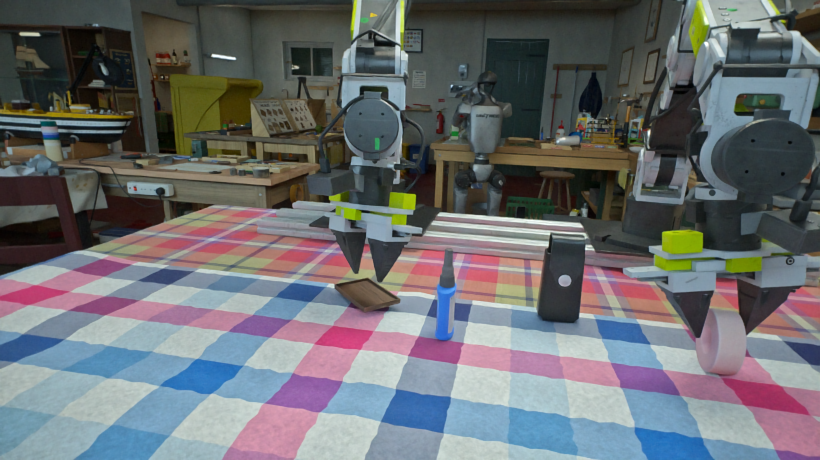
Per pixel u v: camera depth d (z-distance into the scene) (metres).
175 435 0.391
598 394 0.462
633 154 2.905
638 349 0.558
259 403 0.432
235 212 1.133
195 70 6.542
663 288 0.504
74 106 2.509
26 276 0.691
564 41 6.771
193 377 0.472
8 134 2.577
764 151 0.382
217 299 0.652
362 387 0.464
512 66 7.022
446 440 0.393
